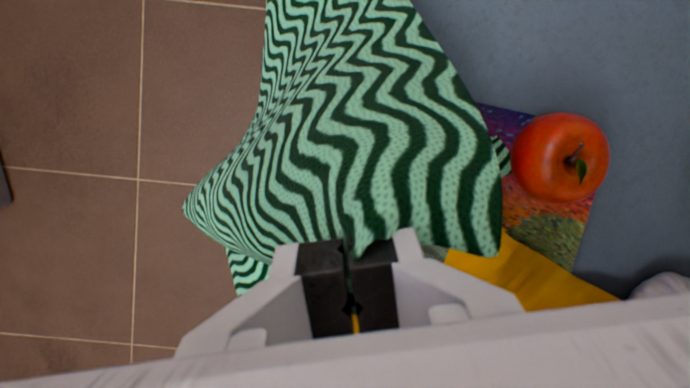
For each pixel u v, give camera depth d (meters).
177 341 1.324
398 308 0.095
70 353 1.333
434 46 0.185
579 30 0.350
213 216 0.255
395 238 0.102
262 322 0.083
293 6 0.328
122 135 1.246
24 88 1.233
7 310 1.317
